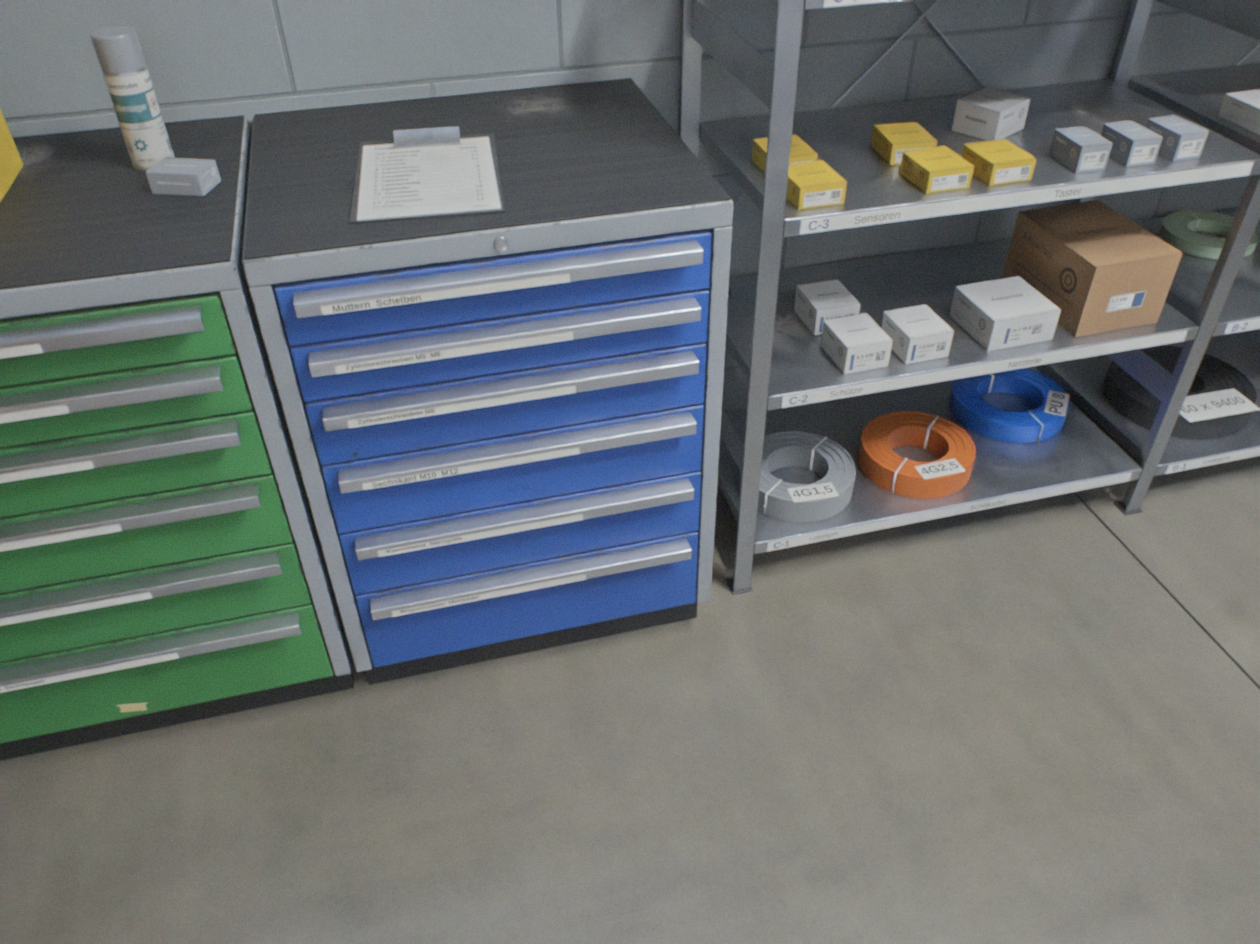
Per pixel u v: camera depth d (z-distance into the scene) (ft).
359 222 4.825
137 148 5.278
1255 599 7.227
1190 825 5.841
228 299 4.649
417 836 5.838
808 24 6.579
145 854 5.767
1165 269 6.639
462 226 4.789
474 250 4.814
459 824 5.895
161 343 4.696
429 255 4.771
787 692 6.622
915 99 7.105
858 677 6.713
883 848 5.748
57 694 5.842
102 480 5.059
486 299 4.990
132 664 5.700
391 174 5.250
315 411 5.130
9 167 5.238
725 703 6.557
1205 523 7.863
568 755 6.259
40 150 5.599
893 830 5.836
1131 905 5.471
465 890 5.578
